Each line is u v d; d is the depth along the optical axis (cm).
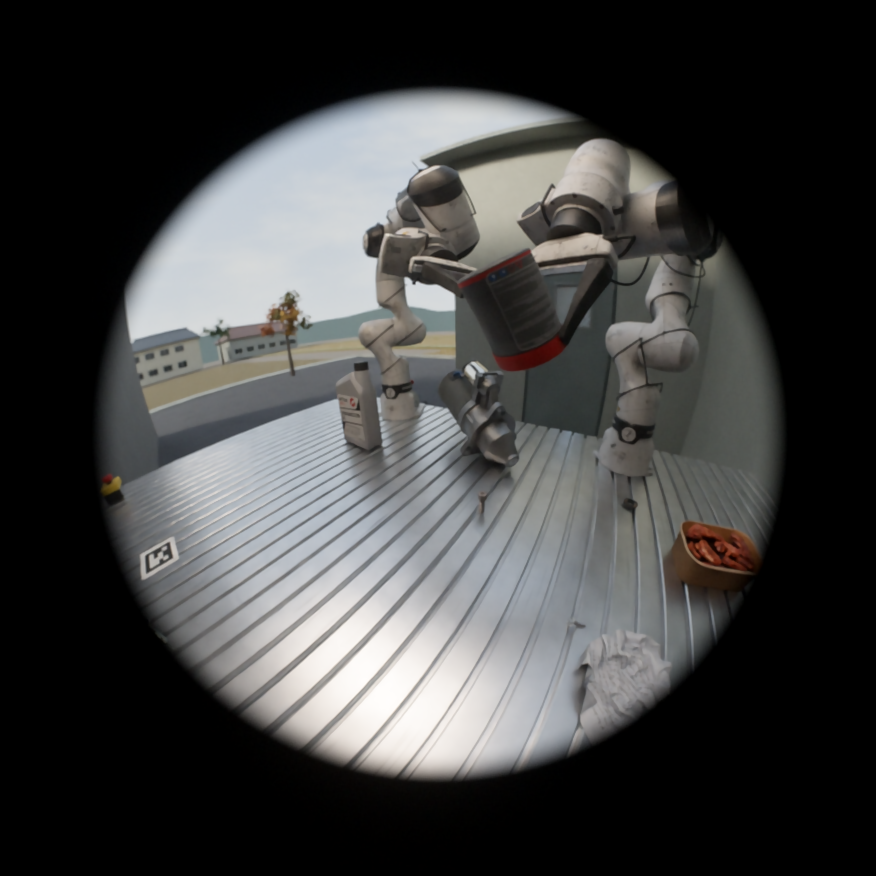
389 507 50.3
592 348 205.0
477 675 21.9
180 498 48.1
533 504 49.4
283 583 31.8
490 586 32.8
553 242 22.0
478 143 154.5
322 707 16.6
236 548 37.0
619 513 43.8
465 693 19.9
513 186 176.0
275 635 23.8
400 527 45.0
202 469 63.3
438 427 89.6
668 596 25.0
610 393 209.7
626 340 49.3
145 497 45.9
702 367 150.9
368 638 26.3
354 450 74.6
